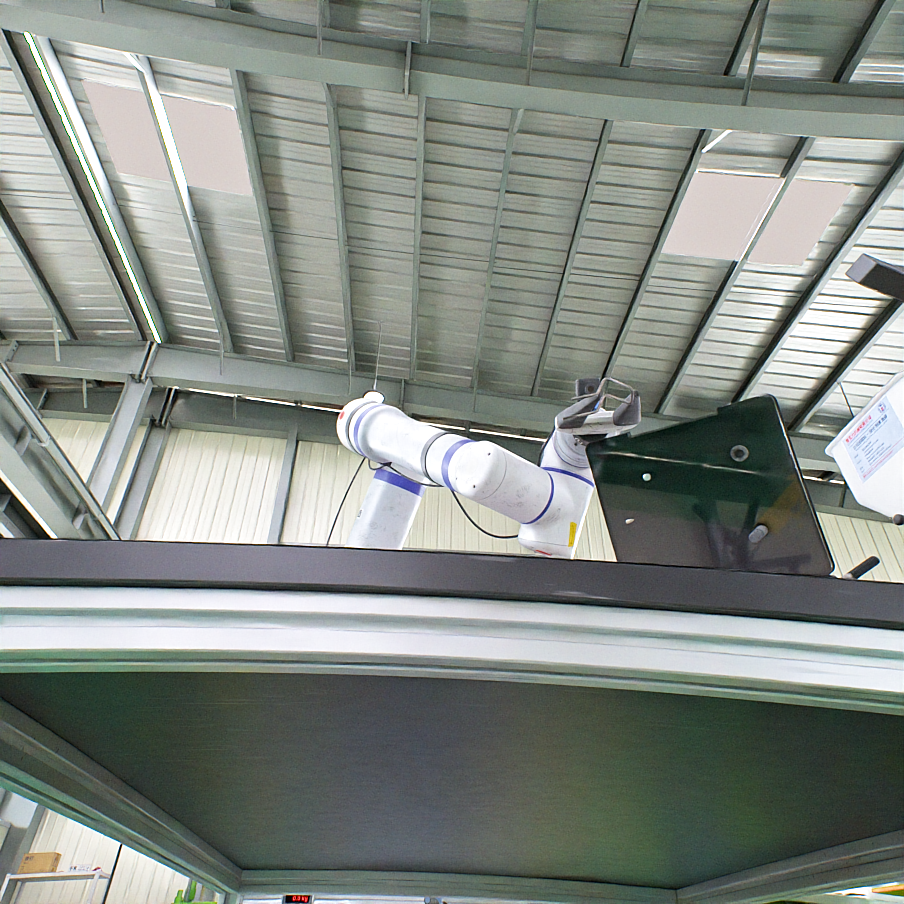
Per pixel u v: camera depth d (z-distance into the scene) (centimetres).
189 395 1255.5
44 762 91.0
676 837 142.3
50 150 897.6
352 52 734.7
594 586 57.2
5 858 865.8
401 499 166.2
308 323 1106.2
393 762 104.0
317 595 56.5
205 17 747.0
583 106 710.7
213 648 53.7
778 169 817.8
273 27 743.2
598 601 56.8
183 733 91.7
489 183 868.6
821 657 57.4
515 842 158.8
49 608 55.1
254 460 1206.0
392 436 143.2
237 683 75.9
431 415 1252.8
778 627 57.4
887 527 1210.1
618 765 100.2
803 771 95.8
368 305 1056.4
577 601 57.0
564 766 102.3
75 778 99.5
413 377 1143.8
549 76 733.1
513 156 837.5
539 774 107.0
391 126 829.2
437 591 56.3
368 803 128.8
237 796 124.0
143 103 854.1
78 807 101.4
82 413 1208.8
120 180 948.7
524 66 737.0
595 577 57.6
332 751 99.3
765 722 80.3
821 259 906.4
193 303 1109.9
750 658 55.8
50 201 975.2
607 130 779.9
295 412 1248.5
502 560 58.0
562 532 119.3
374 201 910.9
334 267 1006.6
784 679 55.1
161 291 1095.0
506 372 1138.4
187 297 1097.2
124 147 904.1
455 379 1165.4
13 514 890.3
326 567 56.8
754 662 55.6
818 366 1046.1
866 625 57.9
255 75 807.8
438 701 80.1
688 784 106.6
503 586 56.7
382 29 750.5
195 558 56.7
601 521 1177.6
